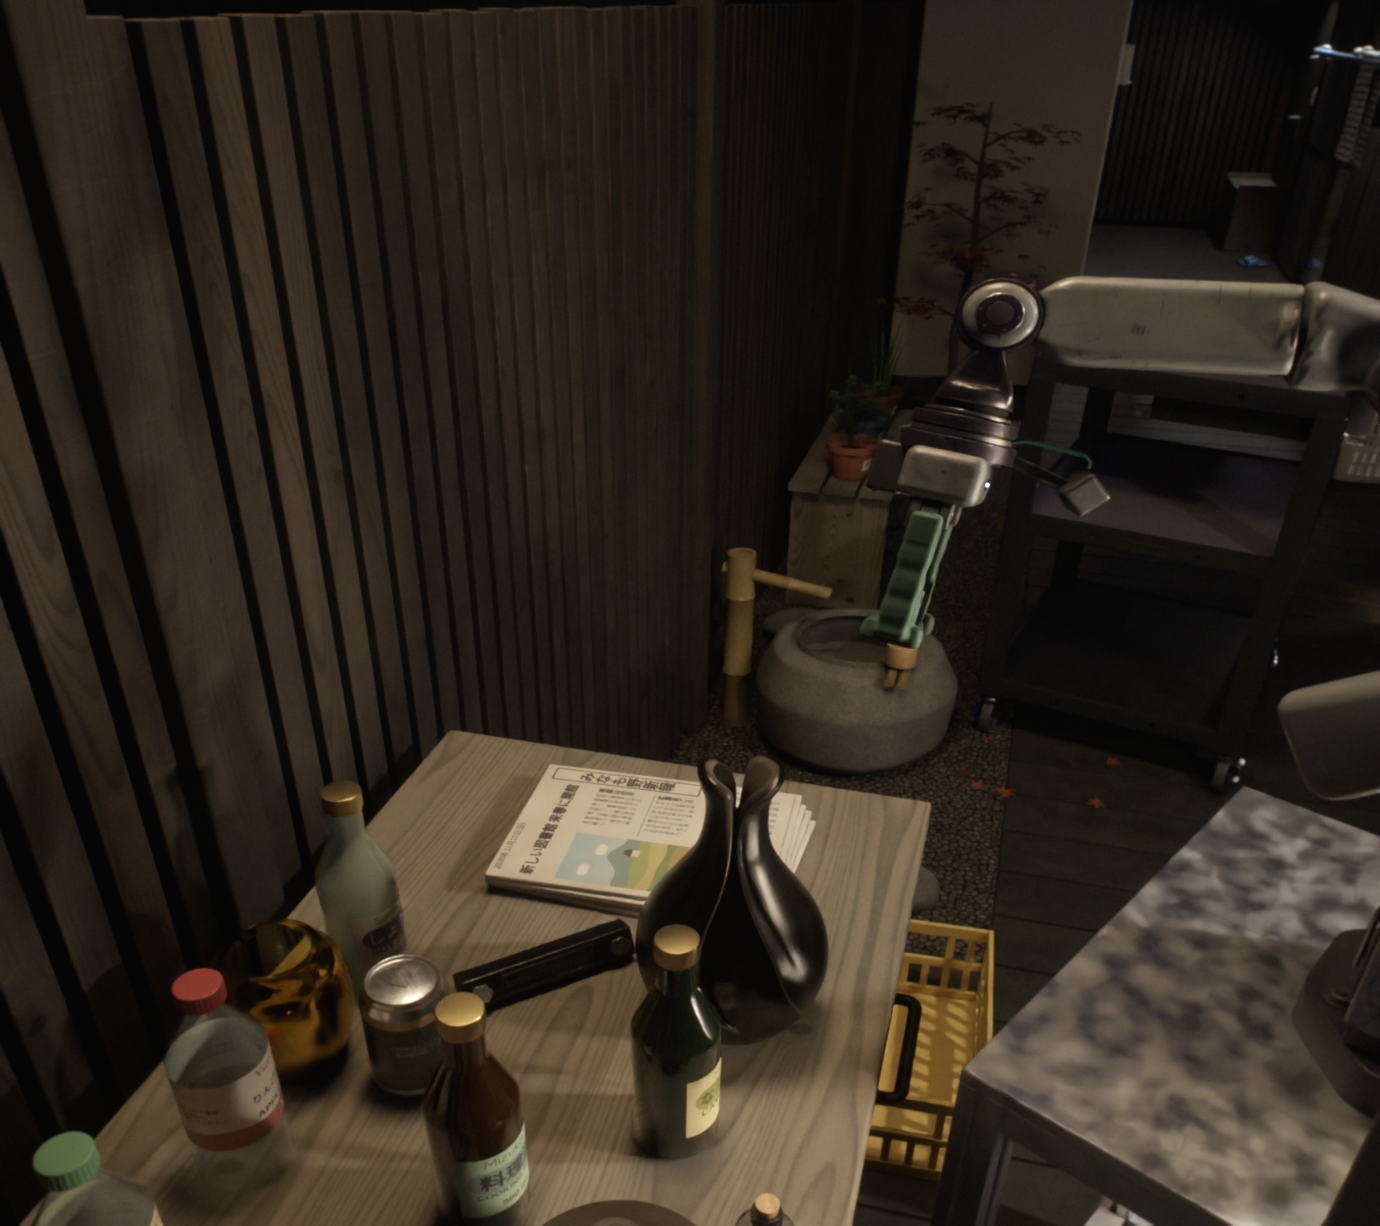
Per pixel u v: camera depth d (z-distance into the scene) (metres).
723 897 0.943
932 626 0.822
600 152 1.774
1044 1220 1.806
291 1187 0.905
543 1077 0.999
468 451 1.503
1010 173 4.923
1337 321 0.701
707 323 2.429
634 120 1.896
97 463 0.894
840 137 3.666
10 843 0.898
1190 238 9.220
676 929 0.853
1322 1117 0.935
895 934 1.156
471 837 1.281
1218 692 2.838
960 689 3.188
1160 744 2.961
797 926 0.958
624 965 1.115
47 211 0.795
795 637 2.842
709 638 3.035
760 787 0.933
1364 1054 0.937
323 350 1.161
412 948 1.132
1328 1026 0.966
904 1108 1.789
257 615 1.135
